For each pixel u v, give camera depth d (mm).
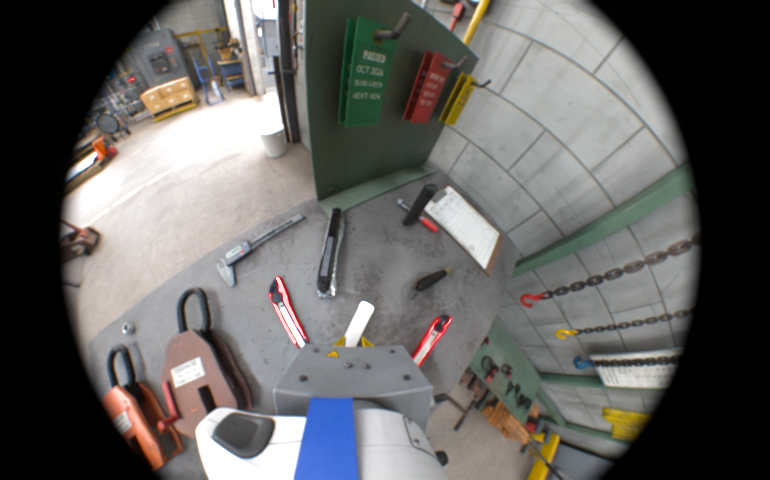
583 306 390
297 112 1495
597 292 331
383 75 165
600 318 330
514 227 552
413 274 349
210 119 1823
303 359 115
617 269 210
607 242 269
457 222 469
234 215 1133
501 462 567
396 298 313
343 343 198
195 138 1488
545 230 449
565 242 369
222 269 237
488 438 695
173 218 913
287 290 267
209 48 2240
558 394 585
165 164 1126
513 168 448
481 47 275
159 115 1485
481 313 340
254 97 2604
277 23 613
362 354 141
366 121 223
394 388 91
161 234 809
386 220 405
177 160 1212
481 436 705
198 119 1771
